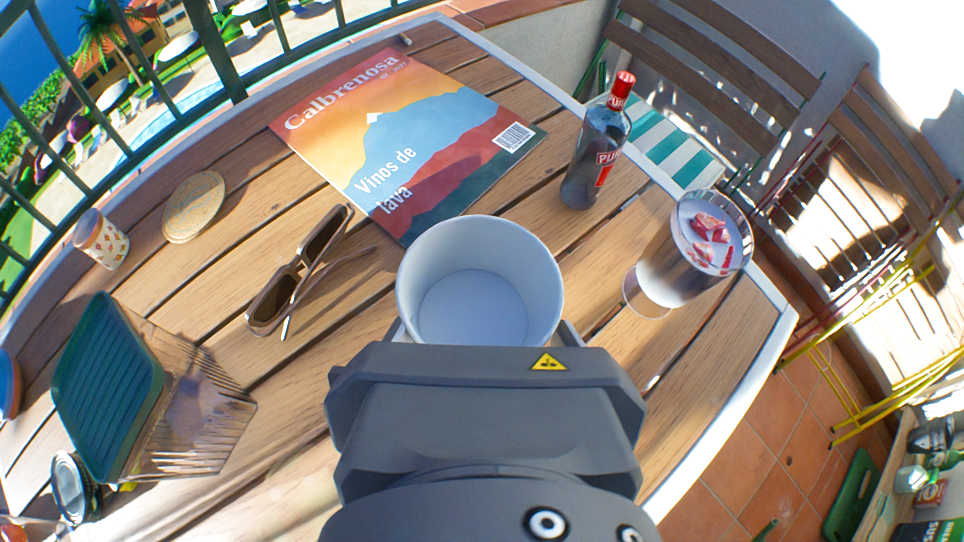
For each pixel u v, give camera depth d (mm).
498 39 769
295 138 401
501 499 57
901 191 563
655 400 294
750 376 305
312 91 446
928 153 464
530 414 107
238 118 424
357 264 339
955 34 228
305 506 242
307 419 275
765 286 349
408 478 81
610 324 324
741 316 332
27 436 195
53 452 202
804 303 1141
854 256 741
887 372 712
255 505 236
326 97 434
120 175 433
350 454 87
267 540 223
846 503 750
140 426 142
